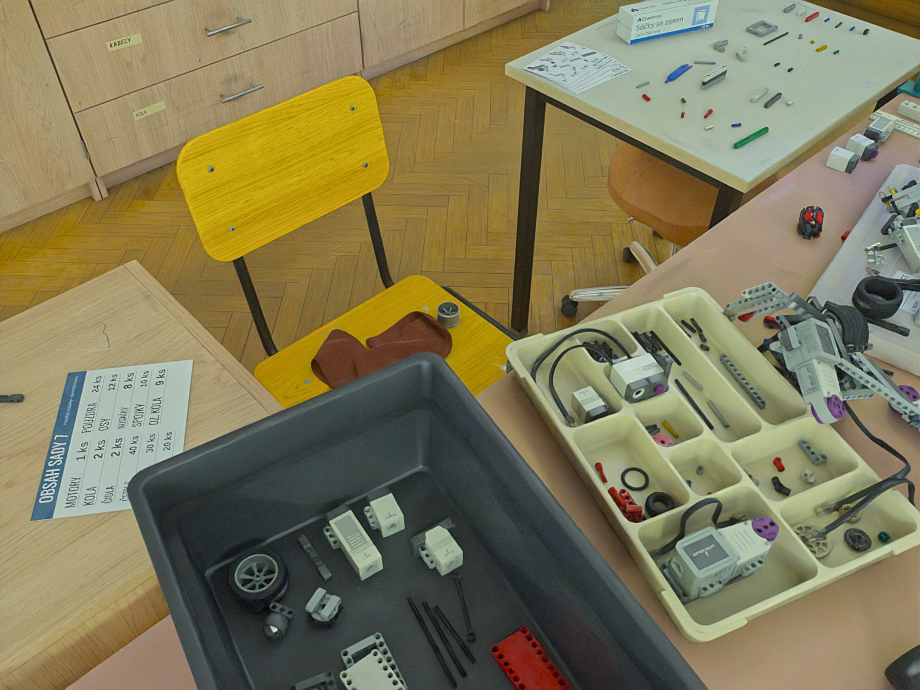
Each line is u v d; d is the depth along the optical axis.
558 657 0.732
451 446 0.797
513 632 0.749
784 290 1.089
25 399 0.953
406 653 0.735
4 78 2.073
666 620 0.762
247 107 2.620
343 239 2.321
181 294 2.155
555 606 0.704
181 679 0.722
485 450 0.750
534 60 1.554
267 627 0.733
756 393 0.947
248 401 0.951
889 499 0.815
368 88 1.315
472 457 0.775
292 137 1.255
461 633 0.748
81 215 2.400
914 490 0.829
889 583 0.788
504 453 0.714
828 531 0.812
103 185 2.439
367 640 0.736
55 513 0.841
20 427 0.923
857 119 2.790
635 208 1.749
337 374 1.339
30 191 2.275
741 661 0.734
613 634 0.648
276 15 2.515
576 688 0.713
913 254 1.090
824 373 0.846
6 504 0.851
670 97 1.455
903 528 0.807
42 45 2.094
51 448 0.900
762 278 1.106
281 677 0.720
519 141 2.690
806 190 1.252
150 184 2.513
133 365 0.991
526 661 0.722
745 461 0.883
